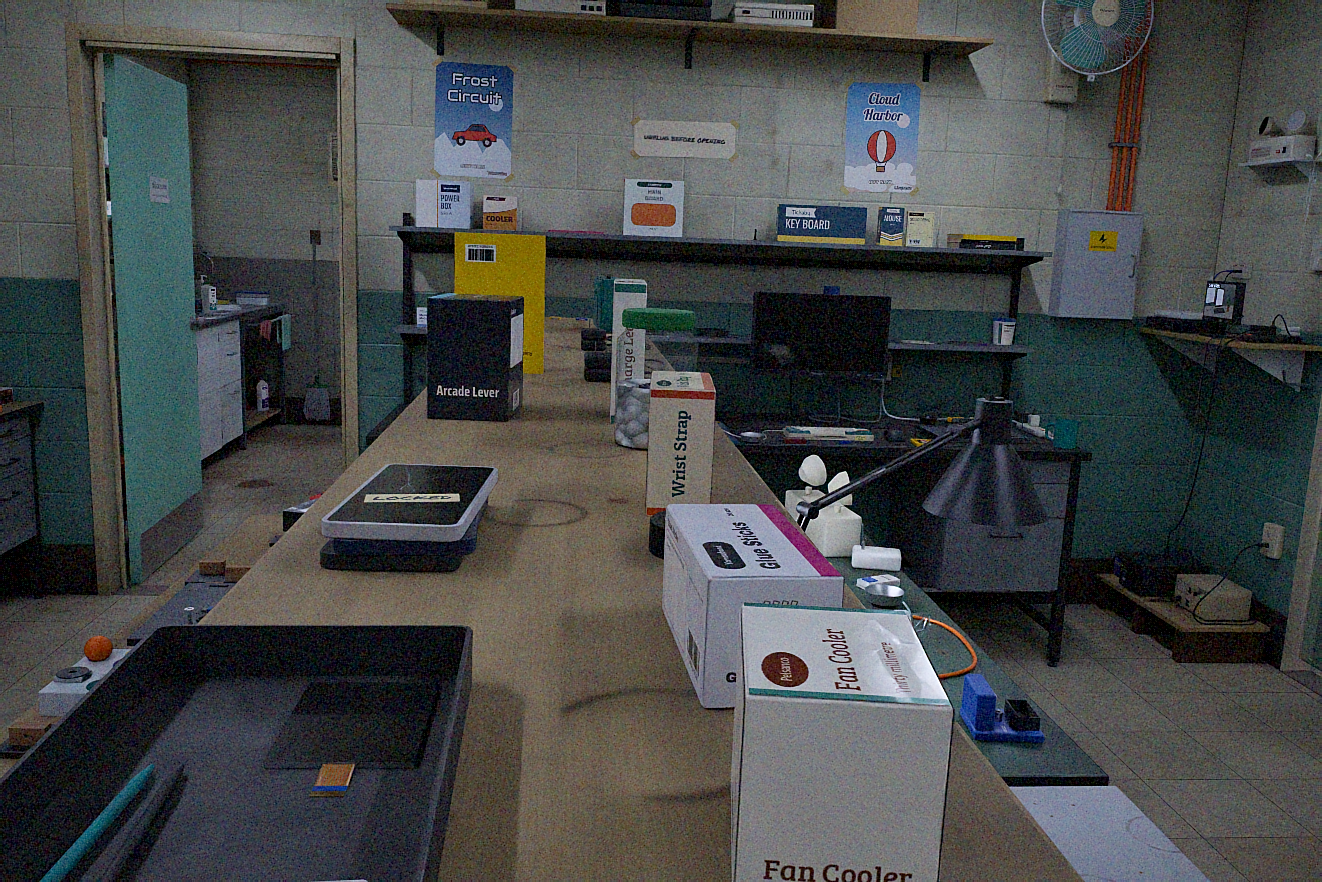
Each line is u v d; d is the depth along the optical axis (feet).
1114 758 10.326
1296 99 12.663
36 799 0.991
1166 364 14.371
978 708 4.596
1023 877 0.976
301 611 1.582
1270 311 13.045
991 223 13.826
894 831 0.874
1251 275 13.408
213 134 24.894
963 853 1.012
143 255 14.055
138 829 0.956
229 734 1.172
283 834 0.983
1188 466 14.667
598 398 3.833
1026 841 1.037
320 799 1.045
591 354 4.308
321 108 24.990
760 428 12.723
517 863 0.967
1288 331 12.083
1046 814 4.021
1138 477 14.631
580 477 2.547
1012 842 1.034
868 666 0.929
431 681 1.331
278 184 25.216
